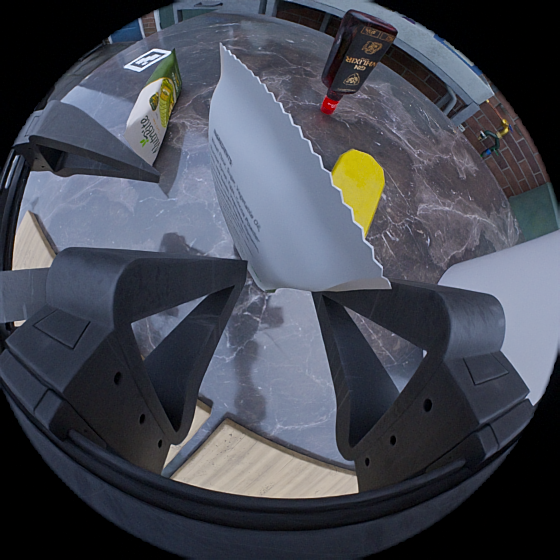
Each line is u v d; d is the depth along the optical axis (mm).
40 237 168
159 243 209
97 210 200
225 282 71
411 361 238
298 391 216
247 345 214
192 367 54
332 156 244
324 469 196
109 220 202
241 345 213
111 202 203
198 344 60
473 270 190
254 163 52
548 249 75
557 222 254
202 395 203
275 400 213
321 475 194
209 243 216
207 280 55
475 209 285
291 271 60
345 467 216
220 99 51
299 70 255
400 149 264
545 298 70
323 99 253
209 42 241
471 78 196
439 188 269
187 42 235
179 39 234
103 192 202
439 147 283
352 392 51
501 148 533
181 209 215
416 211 256
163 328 203
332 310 77
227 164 61
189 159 219
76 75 830
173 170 216
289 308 222
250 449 188
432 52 215
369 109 264
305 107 246
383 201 248
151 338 200
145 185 210
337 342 65
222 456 183
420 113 288
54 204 188
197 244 214
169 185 214
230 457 184
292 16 567
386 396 50
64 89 804
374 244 241
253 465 186
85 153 59
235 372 210
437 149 281
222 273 67
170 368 52
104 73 206
